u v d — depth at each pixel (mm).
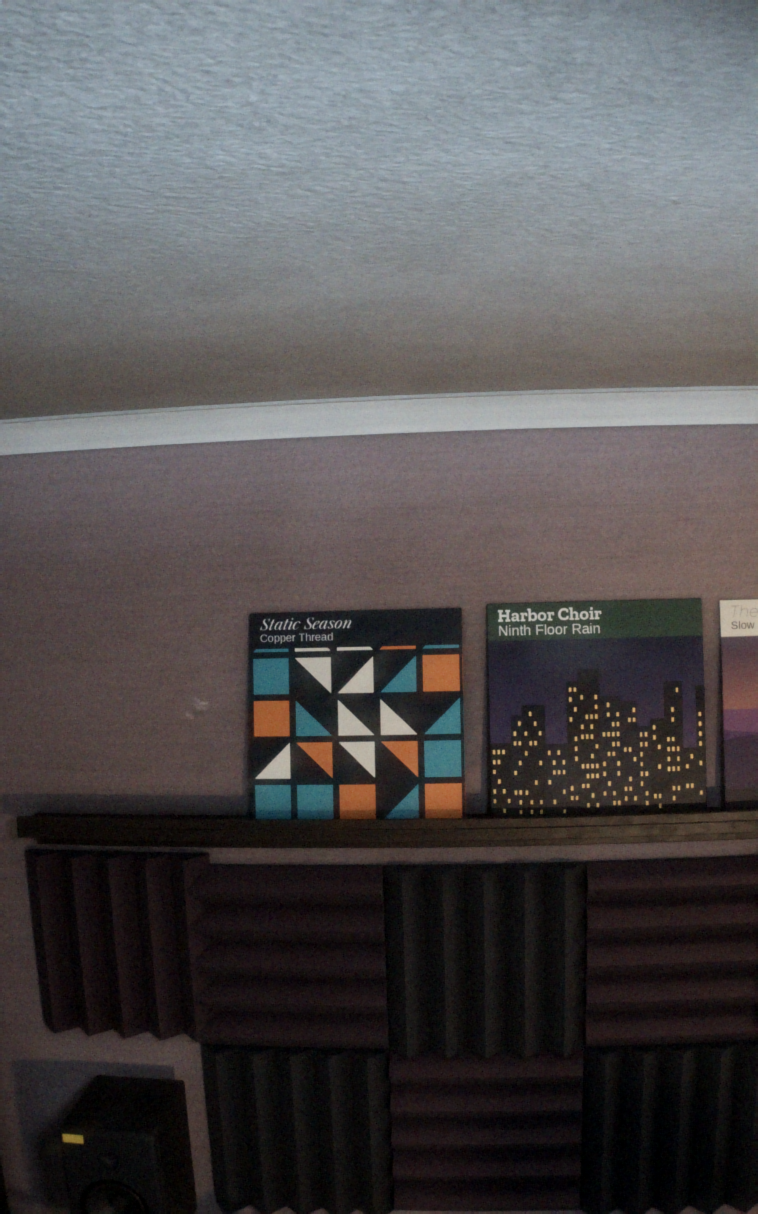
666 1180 1701
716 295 882
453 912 1698
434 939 1706
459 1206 1724
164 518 1722
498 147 505
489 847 1715
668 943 1679
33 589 1752
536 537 1670
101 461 1724
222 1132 1752
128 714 1753
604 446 1649
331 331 1032
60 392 1392
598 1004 1680
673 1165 1689
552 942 1692
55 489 1735
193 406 1653
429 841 1709
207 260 718
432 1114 1732
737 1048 1689
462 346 1156
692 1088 1694
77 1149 1578
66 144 469
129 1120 1609
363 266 759
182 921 1739
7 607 1759
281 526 1705
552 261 756
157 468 1717
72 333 964
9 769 1782
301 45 379
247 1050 1755
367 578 1699
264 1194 1756
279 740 1698
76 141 466
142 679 1746
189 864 1725
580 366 1342
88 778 1769
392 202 598
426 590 1692
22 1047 1824
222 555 1718
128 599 1738
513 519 1671
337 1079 1736
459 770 1667
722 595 1650
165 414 1668
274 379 1381
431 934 1711
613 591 1665
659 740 1640
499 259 748
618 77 415
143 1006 1776
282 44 377
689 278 814
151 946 1736
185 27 357
